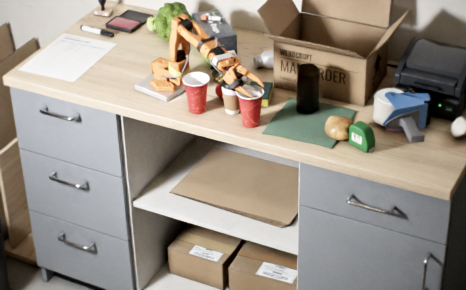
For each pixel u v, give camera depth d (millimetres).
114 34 3695
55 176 3634
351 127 3044
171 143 3724
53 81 3434
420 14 3360
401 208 3014
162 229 3819
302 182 3137
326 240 3207
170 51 3239
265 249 3733
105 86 3397
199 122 3202
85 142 3480
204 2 3733
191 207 3529
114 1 3920
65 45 3636
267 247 3741
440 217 2966
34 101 3497
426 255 3057
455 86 3108
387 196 3016
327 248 3221
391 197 3012
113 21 3747
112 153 3447
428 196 2949
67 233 3757
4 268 3806
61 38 3680
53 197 3694
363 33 3373
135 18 3786
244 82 3345
